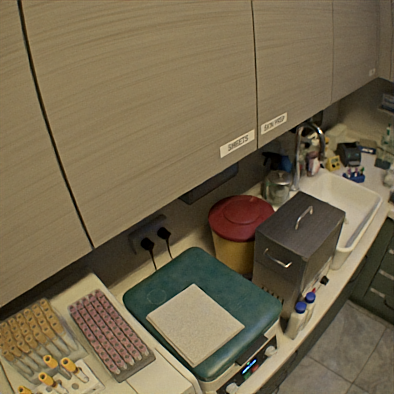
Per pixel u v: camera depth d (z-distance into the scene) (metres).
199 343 0.626
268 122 0.677
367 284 1.581
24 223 0.374
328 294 0.962
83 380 0.384
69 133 0.375
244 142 0.642
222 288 0.762
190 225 1.222
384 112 1.491
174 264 0.846
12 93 0.298
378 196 1.132
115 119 0.415
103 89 0.382
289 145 1.311
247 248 0.997
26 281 0.406
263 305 0.703
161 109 0.463
